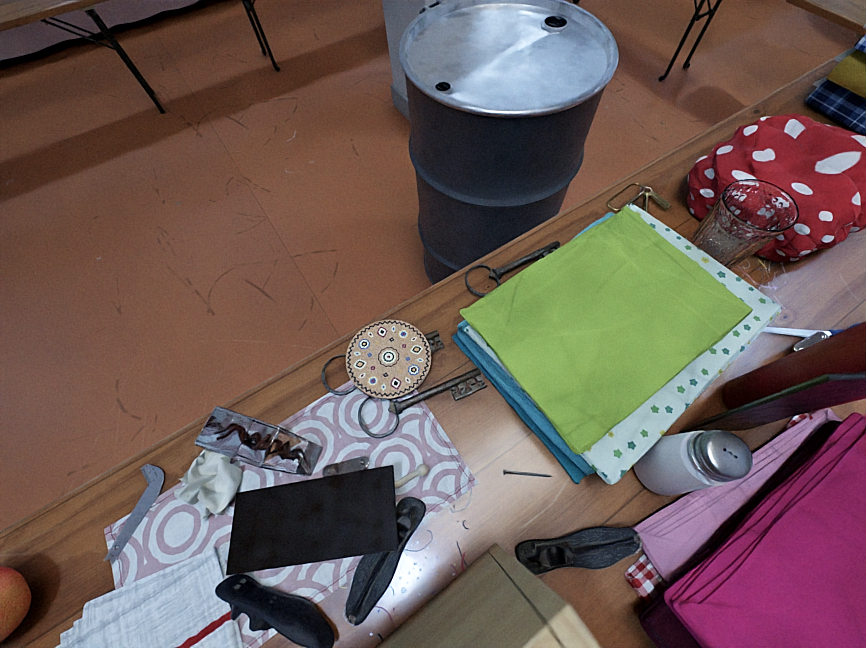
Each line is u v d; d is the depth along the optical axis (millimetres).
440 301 470
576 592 333
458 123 725
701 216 510
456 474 378
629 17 2191
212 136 1784
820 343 309
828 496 316
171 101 1912
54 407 1204
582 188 1589
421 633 247
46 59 2106
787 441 376
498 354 377
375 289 1382
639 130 1747
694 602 289
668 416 355
